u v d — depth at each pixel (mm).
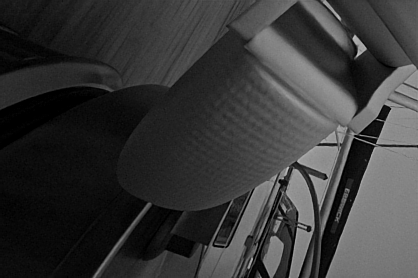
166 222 53
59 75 64
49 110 59
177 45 178
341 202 3276
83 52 112
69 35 103
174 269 74
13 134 52
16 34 82
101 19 114
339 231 3233
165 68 176
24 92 57
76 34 106
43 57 64
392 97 3741
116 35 125
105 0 112
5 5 80
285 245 4204
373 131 3531
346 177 3360
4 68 55
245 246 2080
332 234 3192
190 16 179
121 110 57
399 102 3749
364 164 3446
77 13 102
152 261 58
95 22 112
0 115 52
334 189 3348
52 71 63
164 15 153
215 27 222
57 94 62
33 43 73
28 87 58
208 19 205
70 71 67
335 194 3349
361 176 3429
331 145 8798
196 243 54
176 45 177
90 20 109
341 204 3271
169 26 161
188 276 76
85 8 105
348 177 3353
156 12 145
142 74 155
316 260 64
